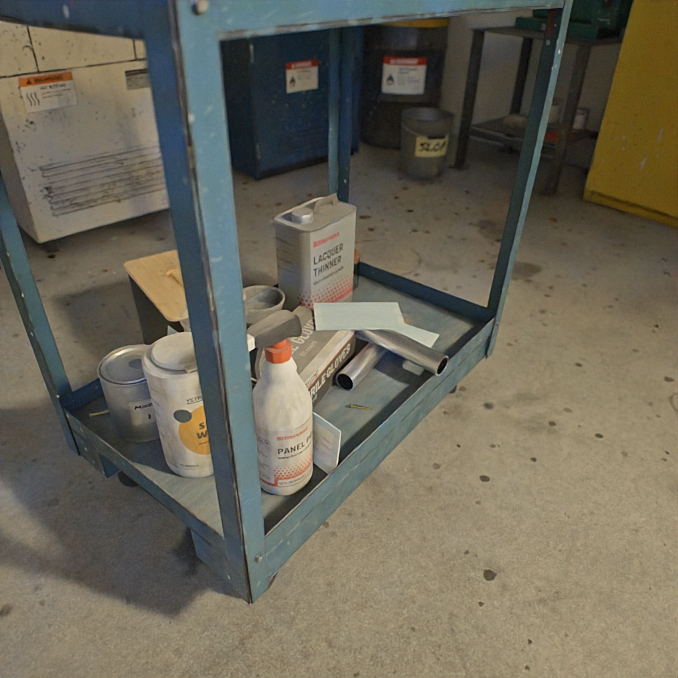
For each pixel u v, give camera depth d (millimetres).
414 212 2270
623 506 1060
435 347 1139
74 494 1052
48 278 1738
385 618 870
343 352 1037
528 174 983
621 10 2166
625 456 1169
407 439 1193
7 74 1530
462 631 855
